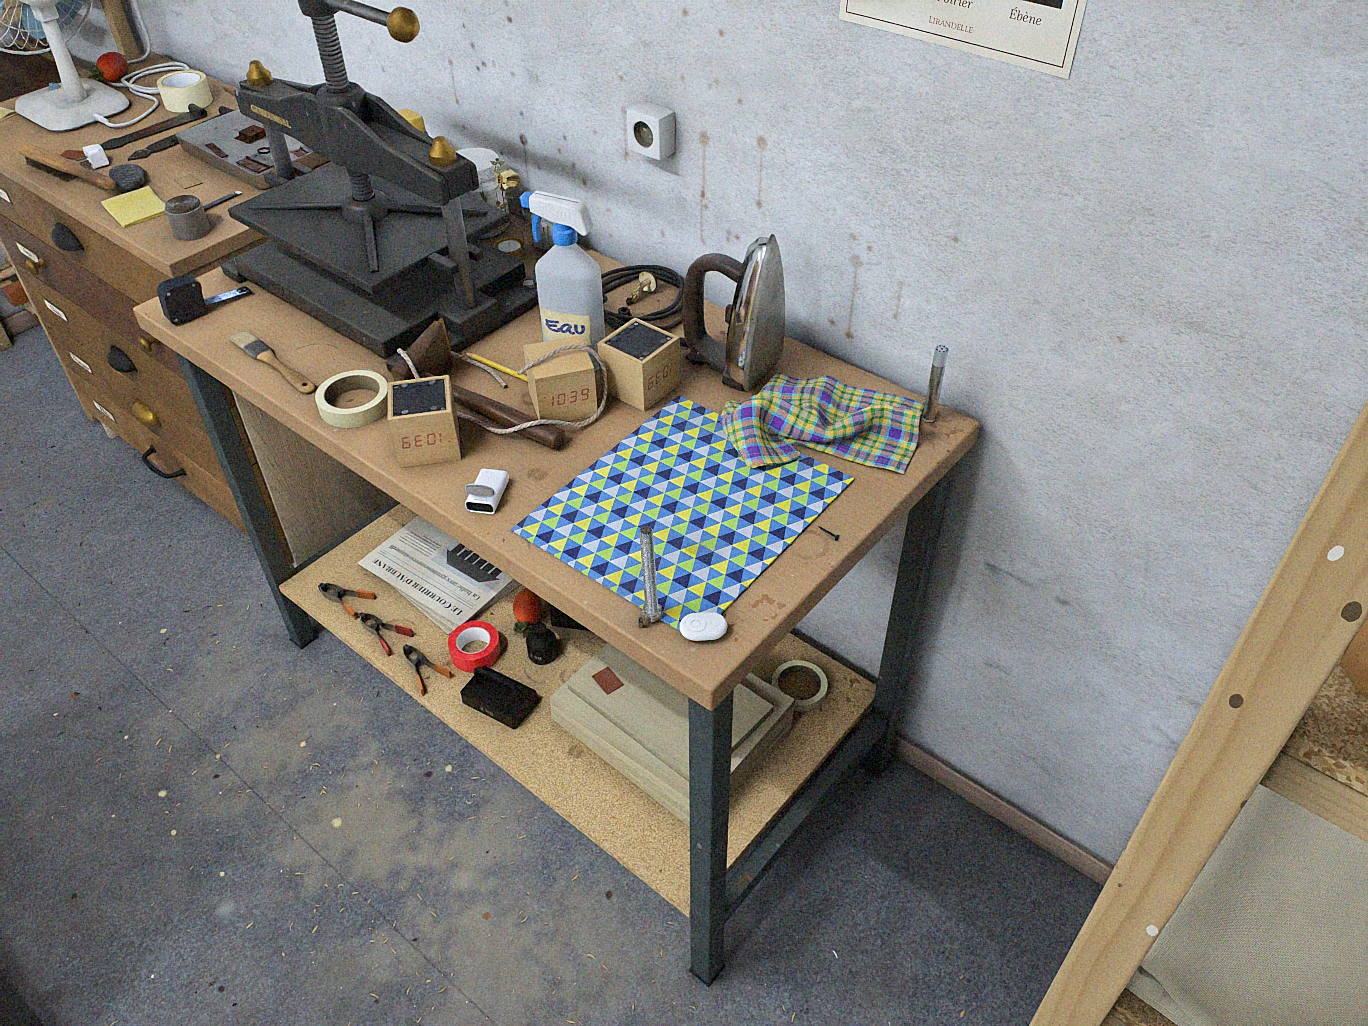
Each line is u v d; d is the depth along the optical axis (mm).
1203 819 654
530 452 1471
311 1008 1775
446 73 1888
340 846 1985
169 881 1941
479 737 1914
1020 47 1204
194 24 2364
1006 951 1824
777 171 1526
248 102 1679
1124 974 793
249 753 2134
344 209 1664
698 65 1515
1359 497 482
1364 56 1000
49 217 2131
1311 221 1106
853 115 1394
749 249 1448
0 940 1867
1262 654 562
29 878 1950
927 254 1436
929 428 1494
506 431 1478
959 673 1861
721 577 1294
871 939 1843
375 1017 1763
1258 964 897
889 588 1860
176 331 1696
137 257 1933
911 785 2057
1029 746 1845
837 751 2114
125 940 1864
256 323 1709
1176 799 660
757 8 1401
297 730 2172
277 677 2269
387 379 1596
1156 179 1186
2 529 2606
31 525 2615
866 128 1392
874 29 1309
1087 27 1147
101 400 2621
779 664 2020
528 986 1795
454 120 1946
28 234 2281
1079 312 1335
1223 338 1234
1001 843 1967
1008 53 1217
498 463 1456
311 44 2111
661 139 1594
